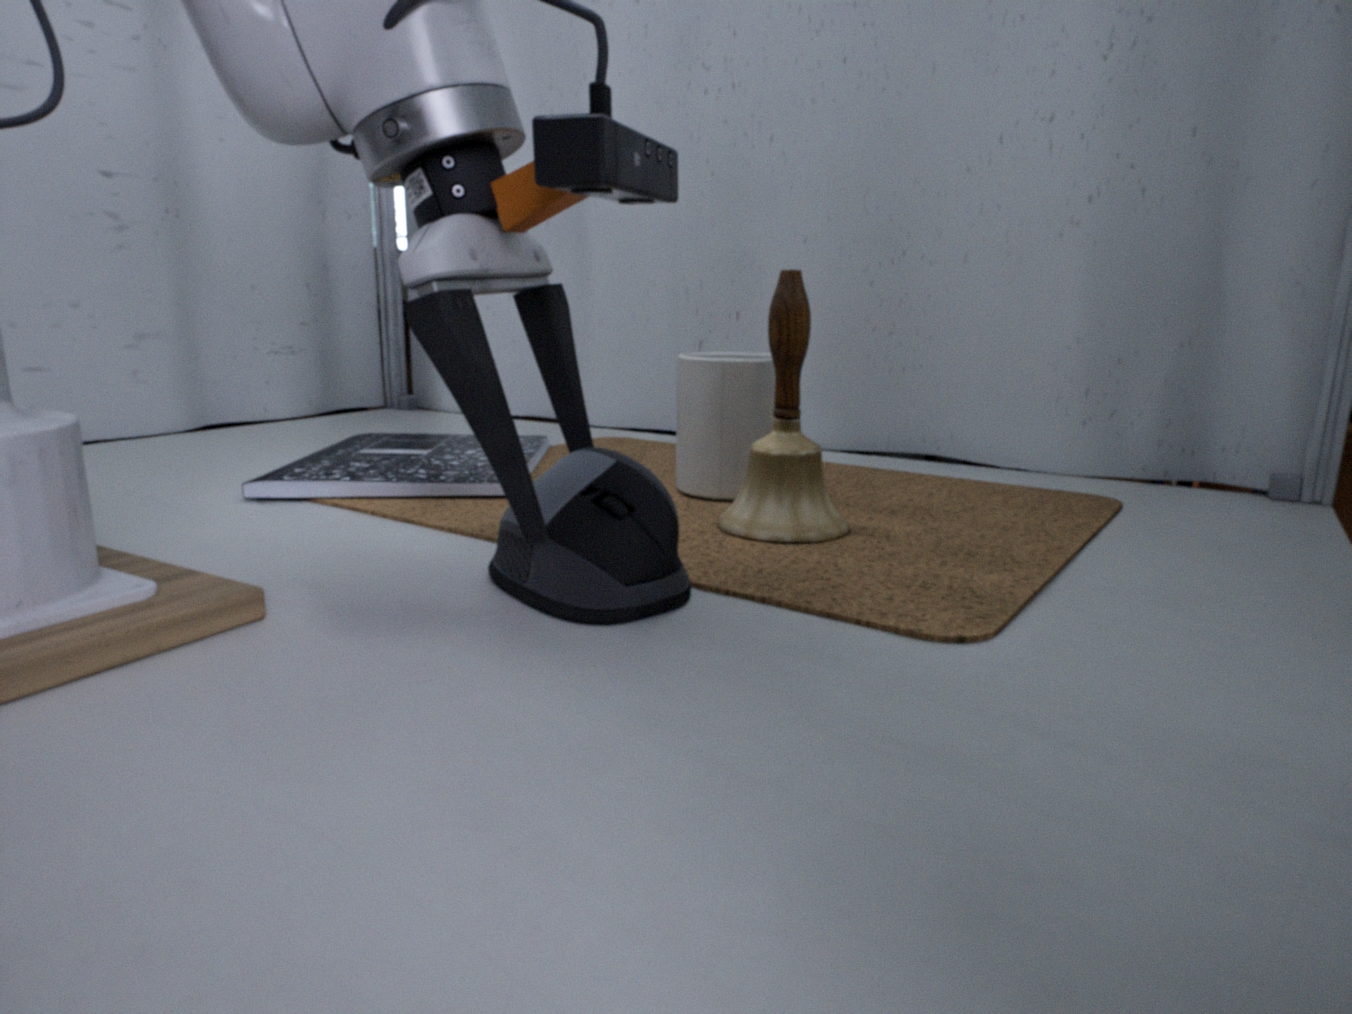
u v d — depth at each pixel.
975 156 0.809
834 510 0.569
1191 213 0.727
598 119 0.354
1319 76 0.672
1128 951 0.212
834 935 0.215
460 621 0.416
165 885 0.230
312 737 0.306
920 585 0.468
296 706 0.329
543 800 0.270
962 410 0.853
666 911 0.222
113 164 0.874
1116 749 0.307
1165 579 0.496
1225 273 0.732
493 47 0.418
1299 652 0.396
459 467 0.705
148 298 0.912
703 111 0.912
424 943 0.211
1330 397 0.672
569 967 0.204
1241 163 0.713
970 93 0.804
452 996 0.195
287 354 1.059
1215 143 0.713
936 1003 0.195
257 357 1.033
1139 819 0.266
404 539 0.553
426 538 0.556
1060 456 0.791
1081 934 0.217
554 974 0.202
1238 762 0.300
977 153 0.807
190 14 0.389
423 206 0.422
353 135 0.418
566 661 0.372
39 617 0.358
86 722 0.316
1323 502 0.685
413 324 0.383
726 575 0.479
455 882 0.232
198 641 0.389
